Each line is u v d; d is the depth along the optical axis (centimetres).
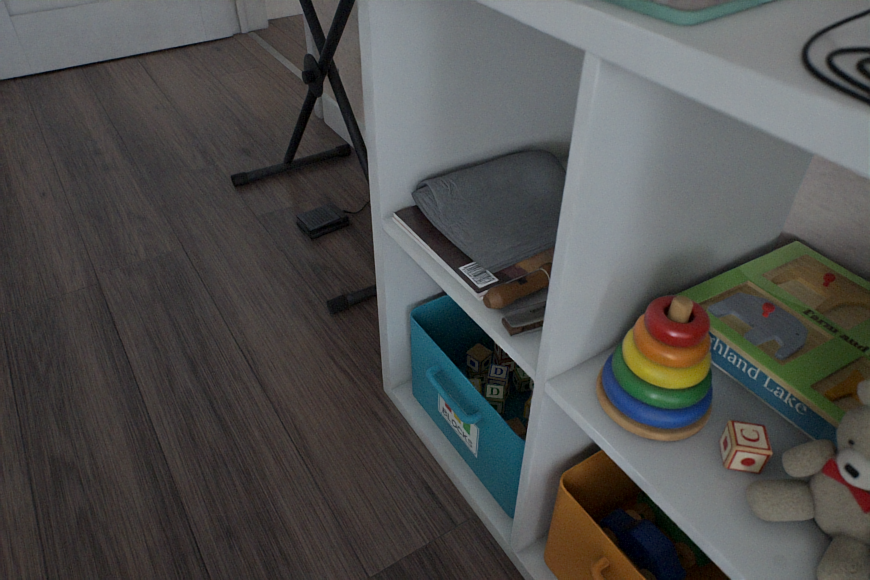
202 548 96.6
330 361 125.8
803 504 55.4
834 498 52.8
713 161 63.6
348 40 172.8
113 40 238.4
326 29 182.4
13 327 132.6
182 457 108.8
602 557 76.5
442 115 88.7
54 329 132.2
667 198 62.8
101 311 136.4
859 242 75.5
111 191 172.6
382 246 96.1
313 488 104.4
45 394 119.1
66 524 99.5
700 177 63.9
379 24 76.4
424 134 88.8
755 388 67.4
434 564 94.9
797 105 36.1
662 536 88.2
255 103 215.1
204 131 199.4
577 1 47.6
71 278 144.7
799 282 74.3
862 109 33.8
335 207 162.0
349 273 146.7
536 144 101.8
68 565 94.6
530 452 78.5
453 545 97.2
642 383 62.1
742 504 58.6
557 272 61.0
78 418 115.0
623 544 91.0
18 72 227.2
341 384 121.3
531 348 73.5
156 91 221.7
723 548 55.4
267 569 94.2
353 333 131.8
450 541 97.6
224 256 151.2
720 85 39.7
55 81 227.2
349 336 131.1
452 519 100.4
